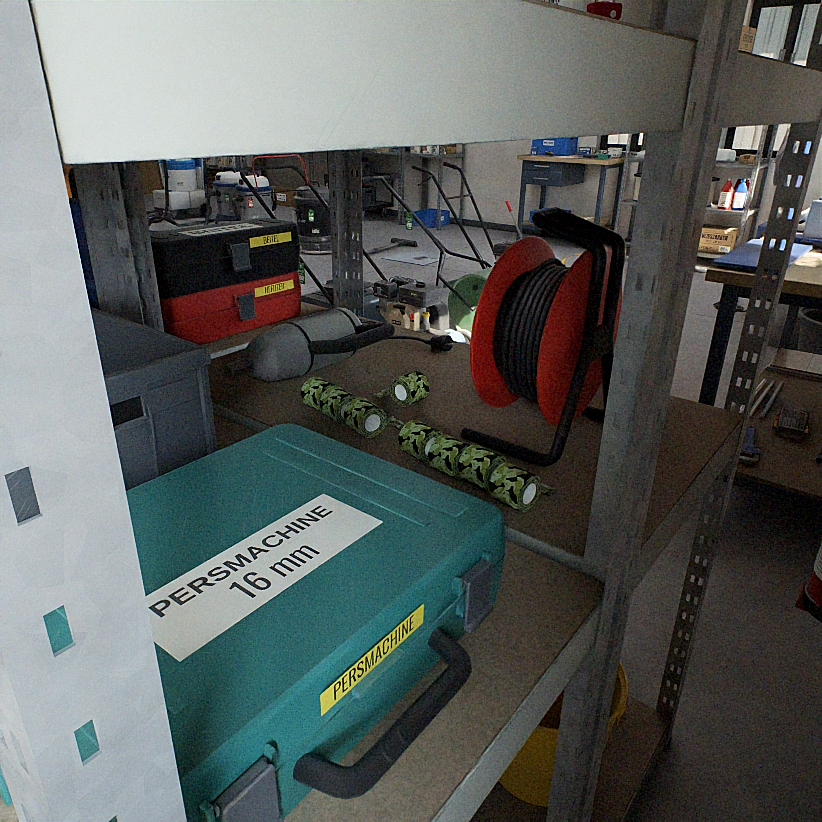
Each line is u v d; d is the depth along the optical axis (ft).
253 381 4.379
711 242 20.652
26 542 0.640
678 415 3.995
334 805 1.745
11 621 0.650
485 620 2.374
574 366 3.413
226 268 5.003
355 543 2.125
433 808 1.742
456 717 1.998
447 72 0.964
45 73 0.557
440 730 1.956
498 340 3.395
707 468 3.462
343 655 1.714
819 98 3.147
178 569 1.995
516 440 3.661
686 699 5.532
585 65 1.283
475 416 3.937
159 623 1.786
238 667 1.653
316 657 1.686
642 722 5.043
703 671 5.809
